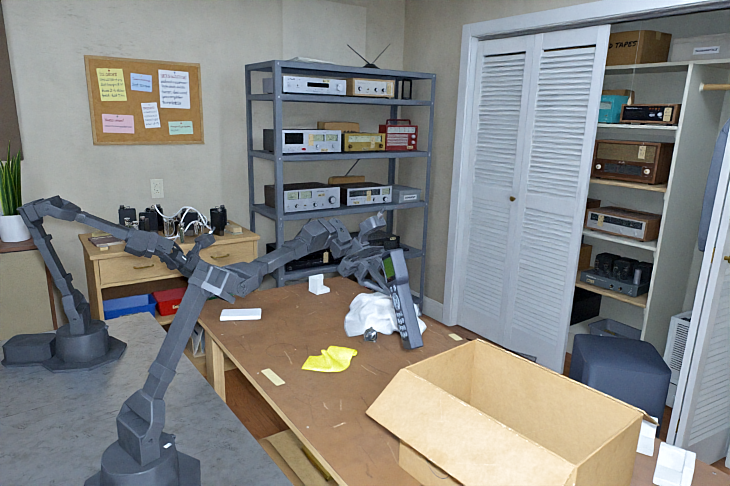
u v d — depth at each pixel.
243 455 1.031
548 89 2.920
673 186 2.713
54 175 2.741
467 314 3.669
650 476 0.970
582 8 2.604
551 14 2.754
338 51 3.530
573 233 2.874
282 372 1.320
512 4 2.973
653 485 0.946
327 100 3.044
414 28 3.700
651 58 2.898
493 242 3.399
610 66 2.954
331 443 1.042
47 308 2.527
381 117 3.856
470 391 1.083
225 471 0.984
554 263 3.006
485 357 1.040
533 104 2.990
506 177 3.243
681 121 2.617
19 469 0.975
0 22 2.436
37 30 2.560
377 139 3.413
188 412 1.172
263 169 3.411
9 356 1.355
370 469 0.969
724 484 0.954
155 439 0.875
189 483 0.937
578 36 2.708
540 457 0.703
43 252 1.318
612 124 2.920
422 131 3.763
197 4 2.953
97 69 2.731
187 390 1.263
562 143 2.884
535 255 3.123
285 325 1.610
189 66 2.992
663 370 2.129
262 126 3.340
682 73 2.990
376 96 3.306
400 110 3.942
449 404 0.827
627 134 3.302
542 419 0.953
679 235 2.883
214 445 1.059
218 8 3.023
